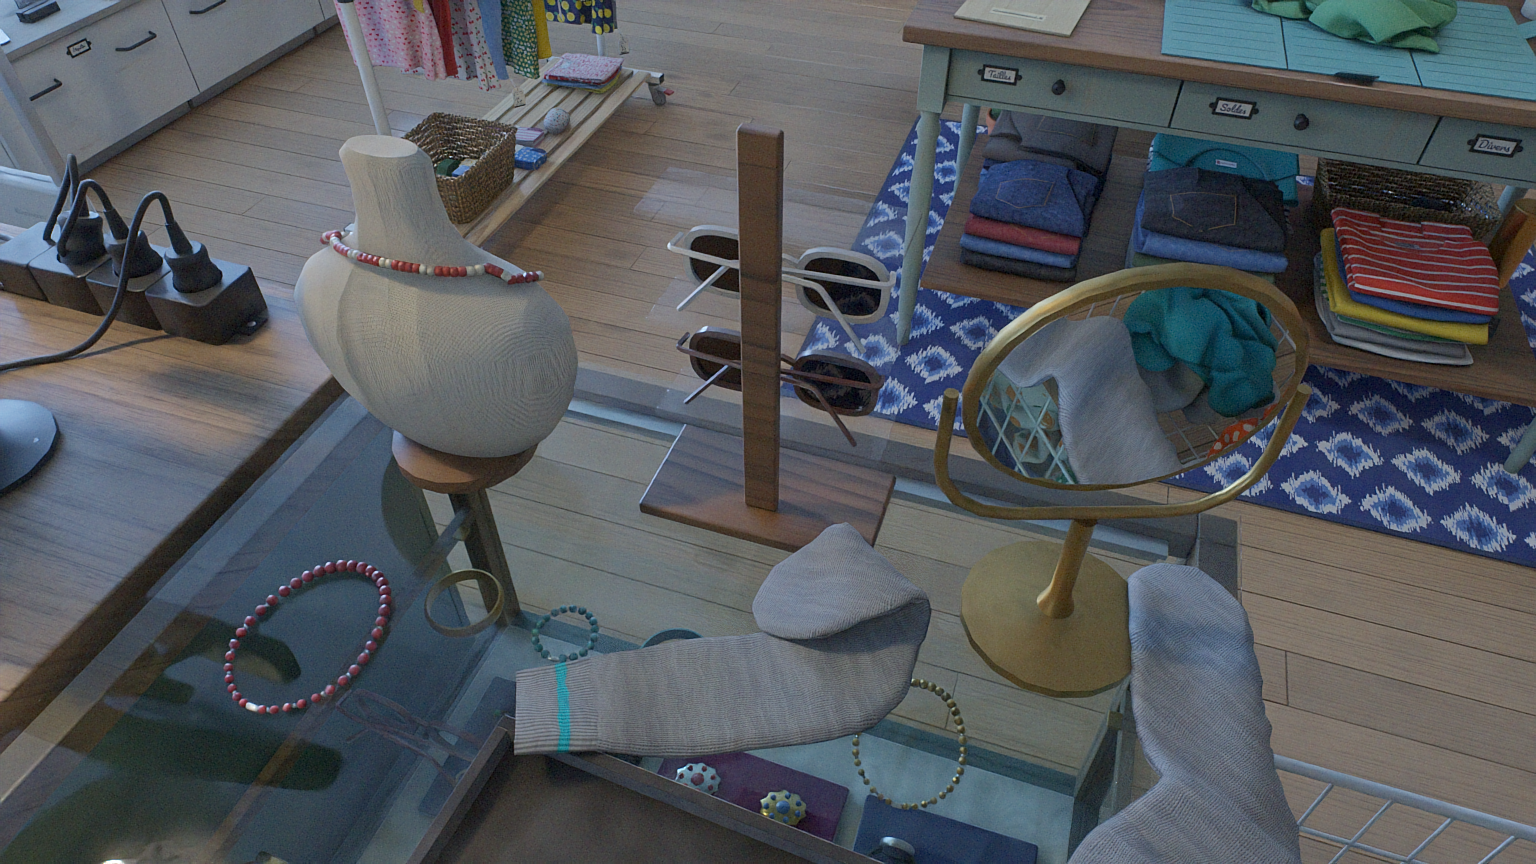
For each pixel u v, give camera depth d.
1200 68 1.652
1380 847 1.465
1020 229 2.093
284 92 3.258
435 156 2.620
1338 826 1.487
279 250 2.589
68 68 2.694
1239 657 0.617
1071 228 2.043
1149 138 2.633
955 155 2.960
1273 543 1.885
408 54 2.200
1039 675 0.607
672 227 2.677
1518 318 2.070
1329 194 2.185
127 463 0.747
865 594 0.621
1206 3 1.832
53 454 0.753
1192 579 0.661
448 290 0.623
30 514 0.710
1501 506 1.949
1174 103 1.750
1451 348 1.927
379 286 0.629
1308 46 1.692
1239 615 0.640
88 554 0.683
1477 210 2.215
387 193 0.595
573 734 0.554
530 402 0.662
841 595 0.625
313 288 0.653
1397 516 1.929
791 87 3.302
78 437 0.767
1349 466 2.027
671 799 0.542
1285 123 1.711
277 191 2.804
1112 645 0.620
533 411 0.671
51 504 0.717
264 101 3.211
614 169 2.904
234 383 0.814
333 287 0.643
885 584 0.623
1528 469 2.023
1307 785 1.534
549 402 0.671
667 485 0.716
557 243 2.619
